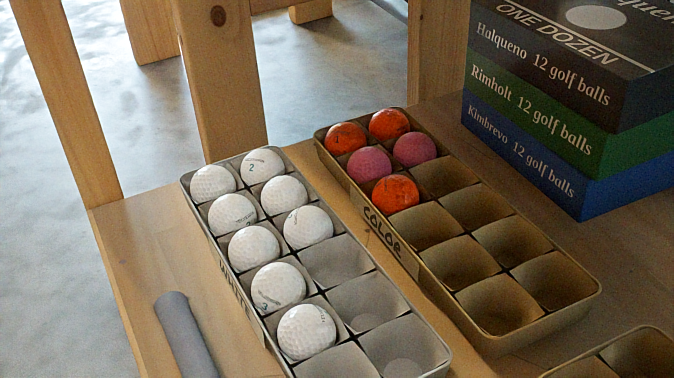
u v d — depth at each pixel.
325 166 0.675
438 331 0.511
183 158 1.062
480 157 0.684
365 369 0.461
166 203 0.652
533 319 0.477
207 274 0.572
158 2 1.269
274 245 0.545
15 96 1.251
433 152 0.638
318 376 0.468
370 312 0.525
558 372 0.440
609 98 0.524
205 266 0.580
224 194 0.610
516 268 0.515
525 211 0.614
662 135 0.572
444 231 0.579
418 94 1.044
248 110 0.915
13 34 1.473
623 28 0.570
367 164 0.615
